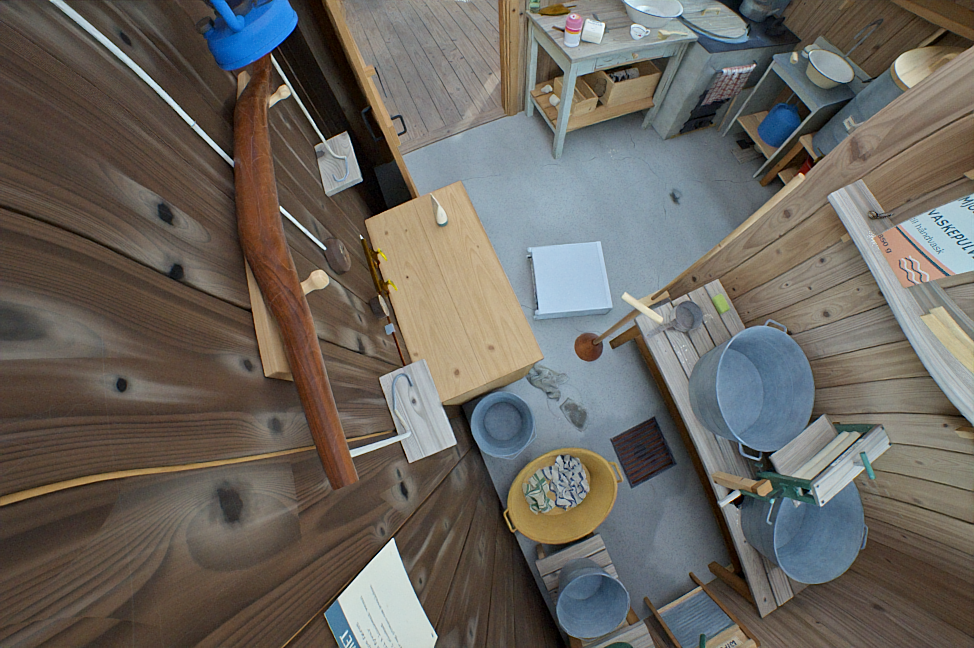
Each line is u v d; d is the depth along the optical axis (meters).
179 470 0.190
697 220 2.049
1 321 0.116
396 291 1.156
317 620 0.238
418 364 0.718
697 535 1.587
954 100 0.480
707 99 1.831
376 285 0.967
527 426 1.645
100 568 0.115
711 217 2.050
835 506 0.997
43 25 0.180
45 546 0.105
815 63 1.412
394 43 2.670
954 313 0.554
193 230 0.293
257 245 0.346
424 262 1.177
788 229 0.989
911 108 0.521
